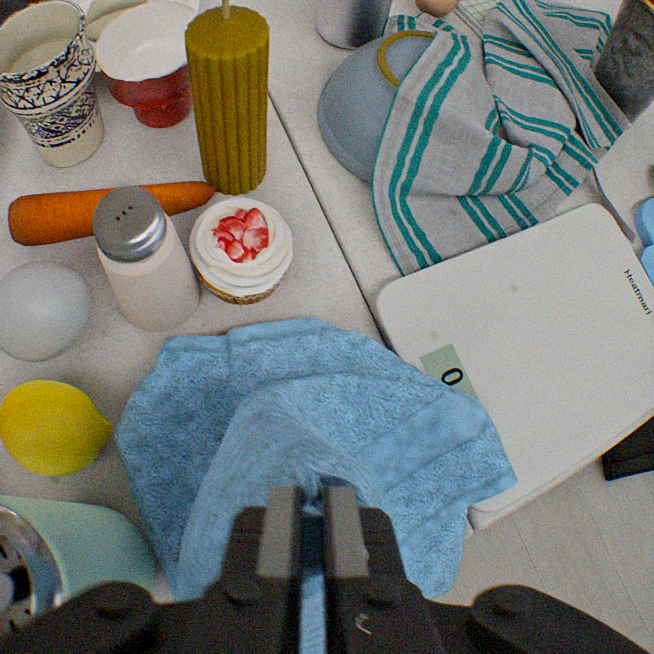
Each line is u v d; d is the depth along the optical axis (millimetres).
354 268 393
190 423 307
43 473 262
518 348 354
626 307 377
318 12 479
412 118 387
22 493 285
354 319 373
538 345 356
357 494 116
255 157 380
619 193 452
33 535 153
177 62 415
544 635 54
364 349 341
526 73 481
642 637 946
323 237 400
